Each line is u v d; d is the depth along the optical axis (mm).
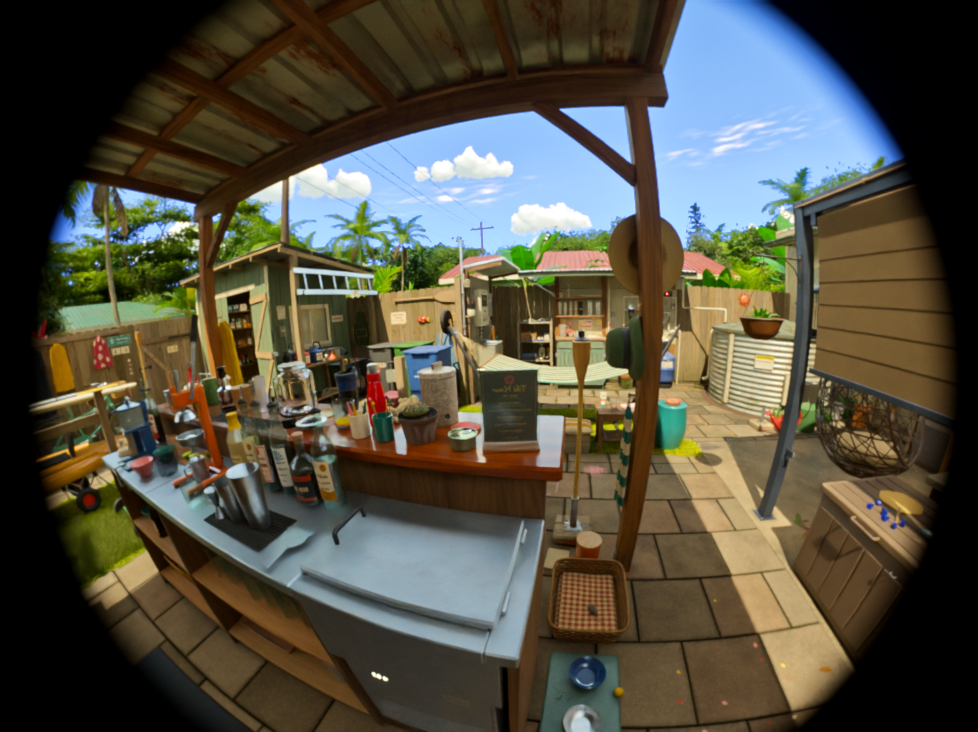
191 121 984
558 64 1088
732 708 636
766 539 1459
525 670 537
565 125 1100
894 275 692
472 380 4634
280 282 3934
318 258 3934
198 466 852
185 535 847
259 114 1059
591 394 4962
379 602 517
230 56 713
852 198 831
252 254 3382
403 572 568
